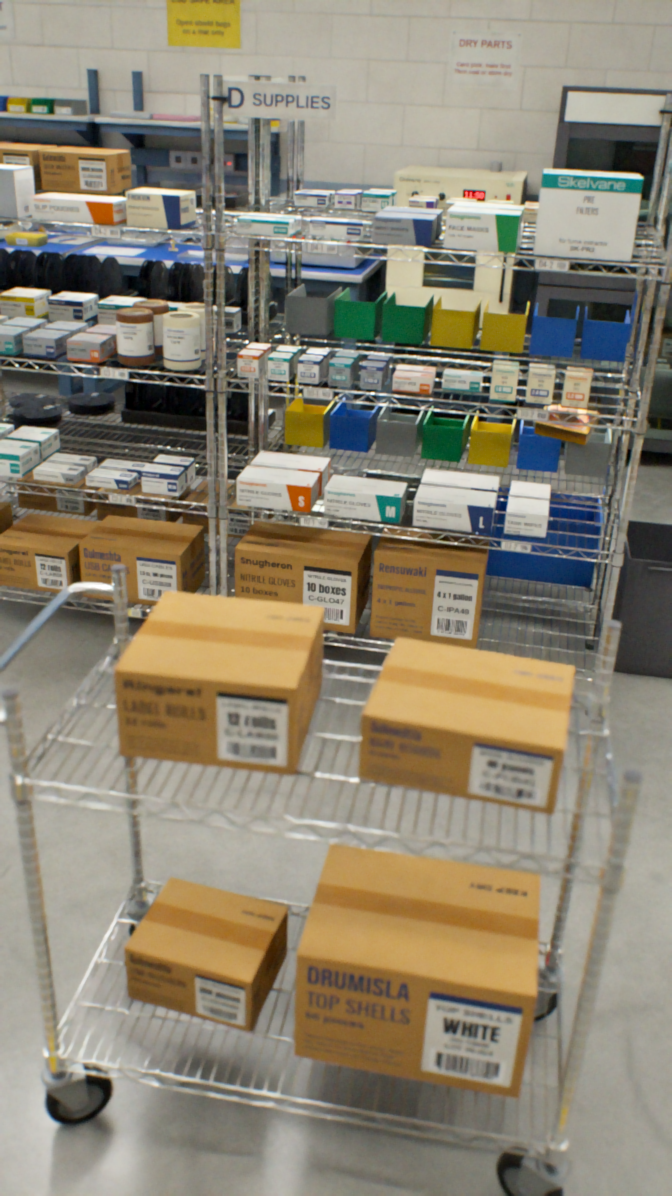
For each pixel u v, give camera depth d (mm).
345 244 2776
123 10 5560
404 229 2766
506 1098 2020
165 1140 1913
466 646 3267
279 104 2665
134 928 2271
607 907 1475
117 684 1564
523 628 3417
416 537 3291
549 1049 2125
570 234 2686
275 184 5722
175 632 1660
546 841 2705
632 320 3570
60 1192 1817
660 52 5131
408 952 1750
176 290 3710
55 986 2220
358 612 3355
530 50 5245
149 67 5658
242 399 3811
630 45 5145
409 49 5356
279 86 2646
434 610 3233
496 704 1581
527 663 1695
